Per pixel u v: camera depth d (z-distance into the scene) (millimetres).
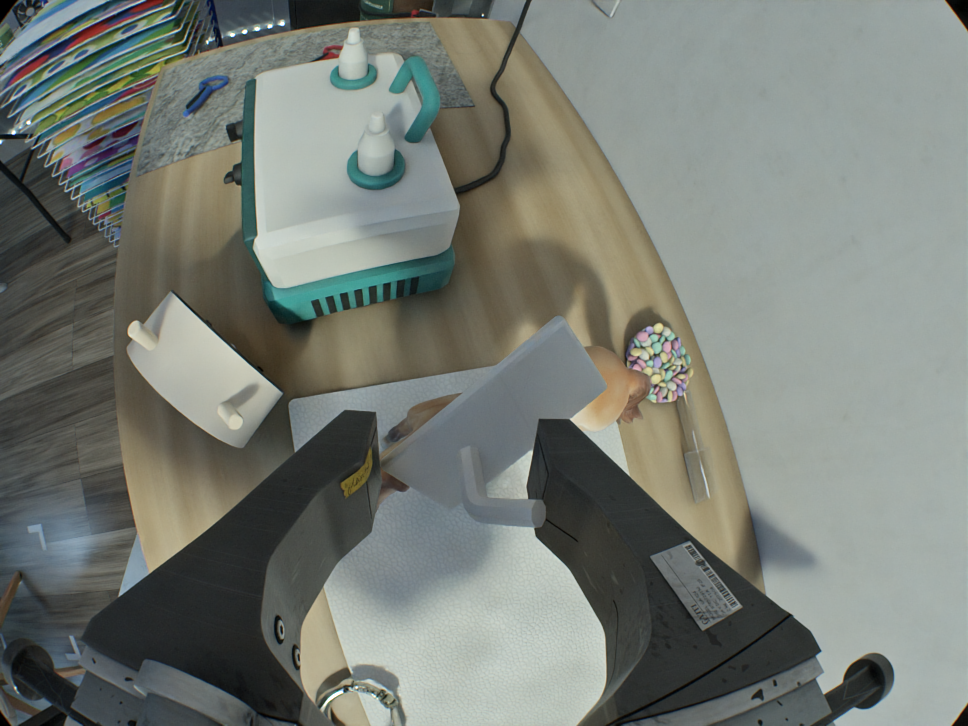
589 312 379
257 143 224
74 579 697
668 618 54
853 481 241
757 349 331
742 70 238
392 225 234
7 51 187
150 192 310
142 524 237
